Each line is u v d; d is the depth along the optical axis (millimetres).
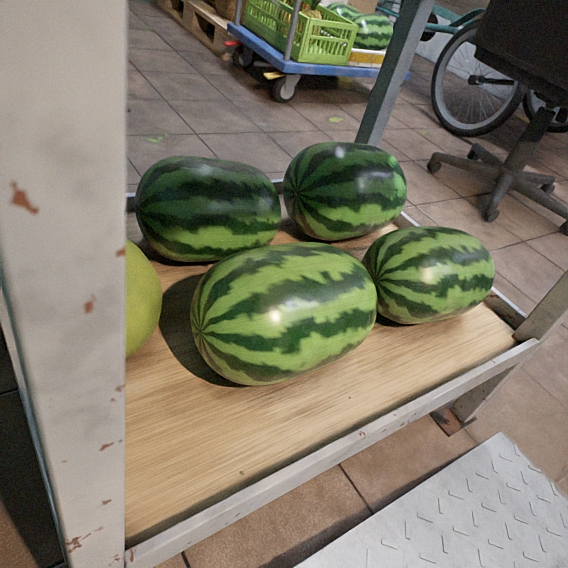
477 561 702
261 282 486
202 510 459
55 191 134
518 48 1475
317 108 2171
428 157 2047
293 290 493
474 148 2073
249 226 674
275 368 492
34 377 180
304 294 499
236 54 2239
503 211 1804
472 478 826
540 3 1393
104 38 114
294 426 558
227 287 489
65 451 226
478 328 795
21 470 670
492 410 990
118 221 153
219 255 687
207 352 506
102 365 198
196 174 630
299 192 776
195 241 641
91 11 109
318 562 621
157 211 621
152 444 497
